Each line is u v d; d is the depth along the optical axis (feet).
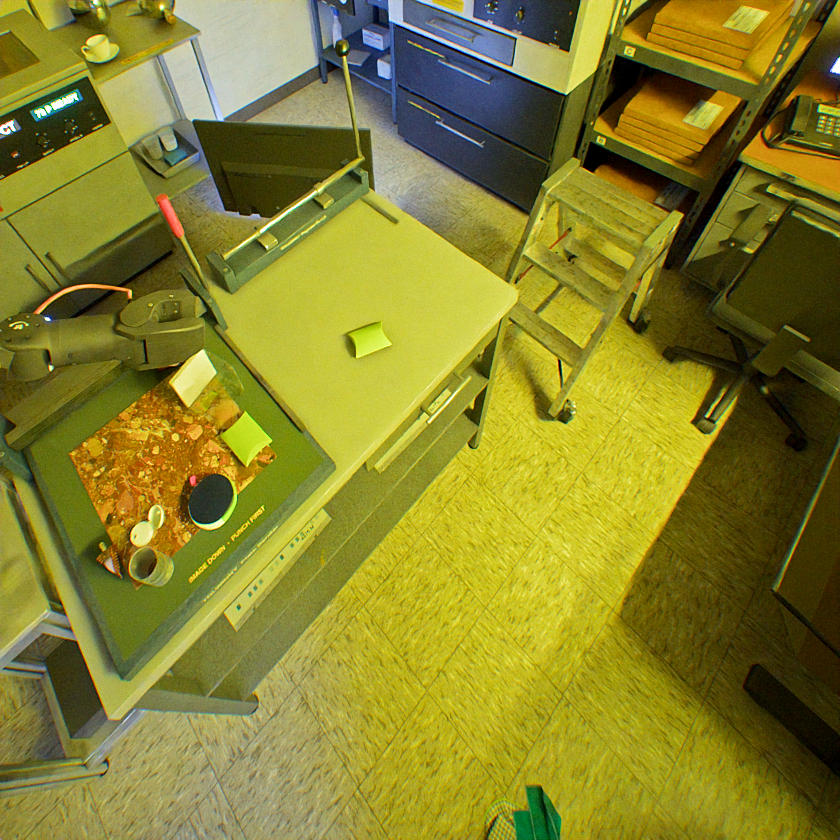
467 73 7.915
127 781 4.799
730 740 4.643
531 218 5.902
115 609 2.929
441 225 9.040
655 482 6.075
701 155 7.131
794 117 5.858
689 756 4.600
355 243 4.744
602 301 5.608
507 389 6.976
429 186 9.716
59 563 3.211
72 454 3.534
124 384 3.864
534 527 5.876
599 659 5.081
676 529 5.746
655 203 7.835
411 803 4.555
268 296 4.430
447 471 6.352
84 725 4.428
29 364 2.223
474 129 8.648
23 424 3.504
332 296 4.373
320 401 3.765
